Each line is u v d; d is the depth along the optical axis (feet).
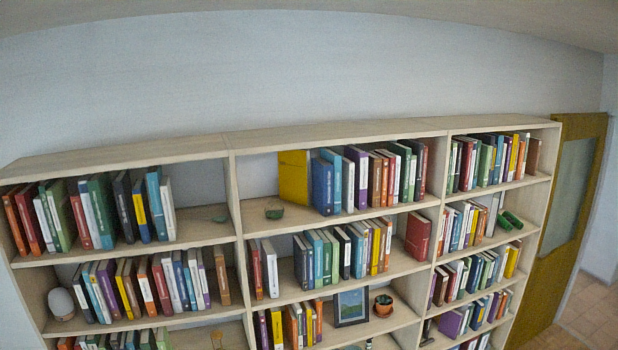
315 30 4.176
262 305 3.899
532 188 5.398
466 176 4.398
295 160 4.123
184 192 4.218
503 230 5.310
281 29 4.049
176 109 3.964
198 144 3.526
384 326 4.786
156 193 3.244
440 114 5.136
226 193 4.226
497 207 4.926
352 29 4.313
